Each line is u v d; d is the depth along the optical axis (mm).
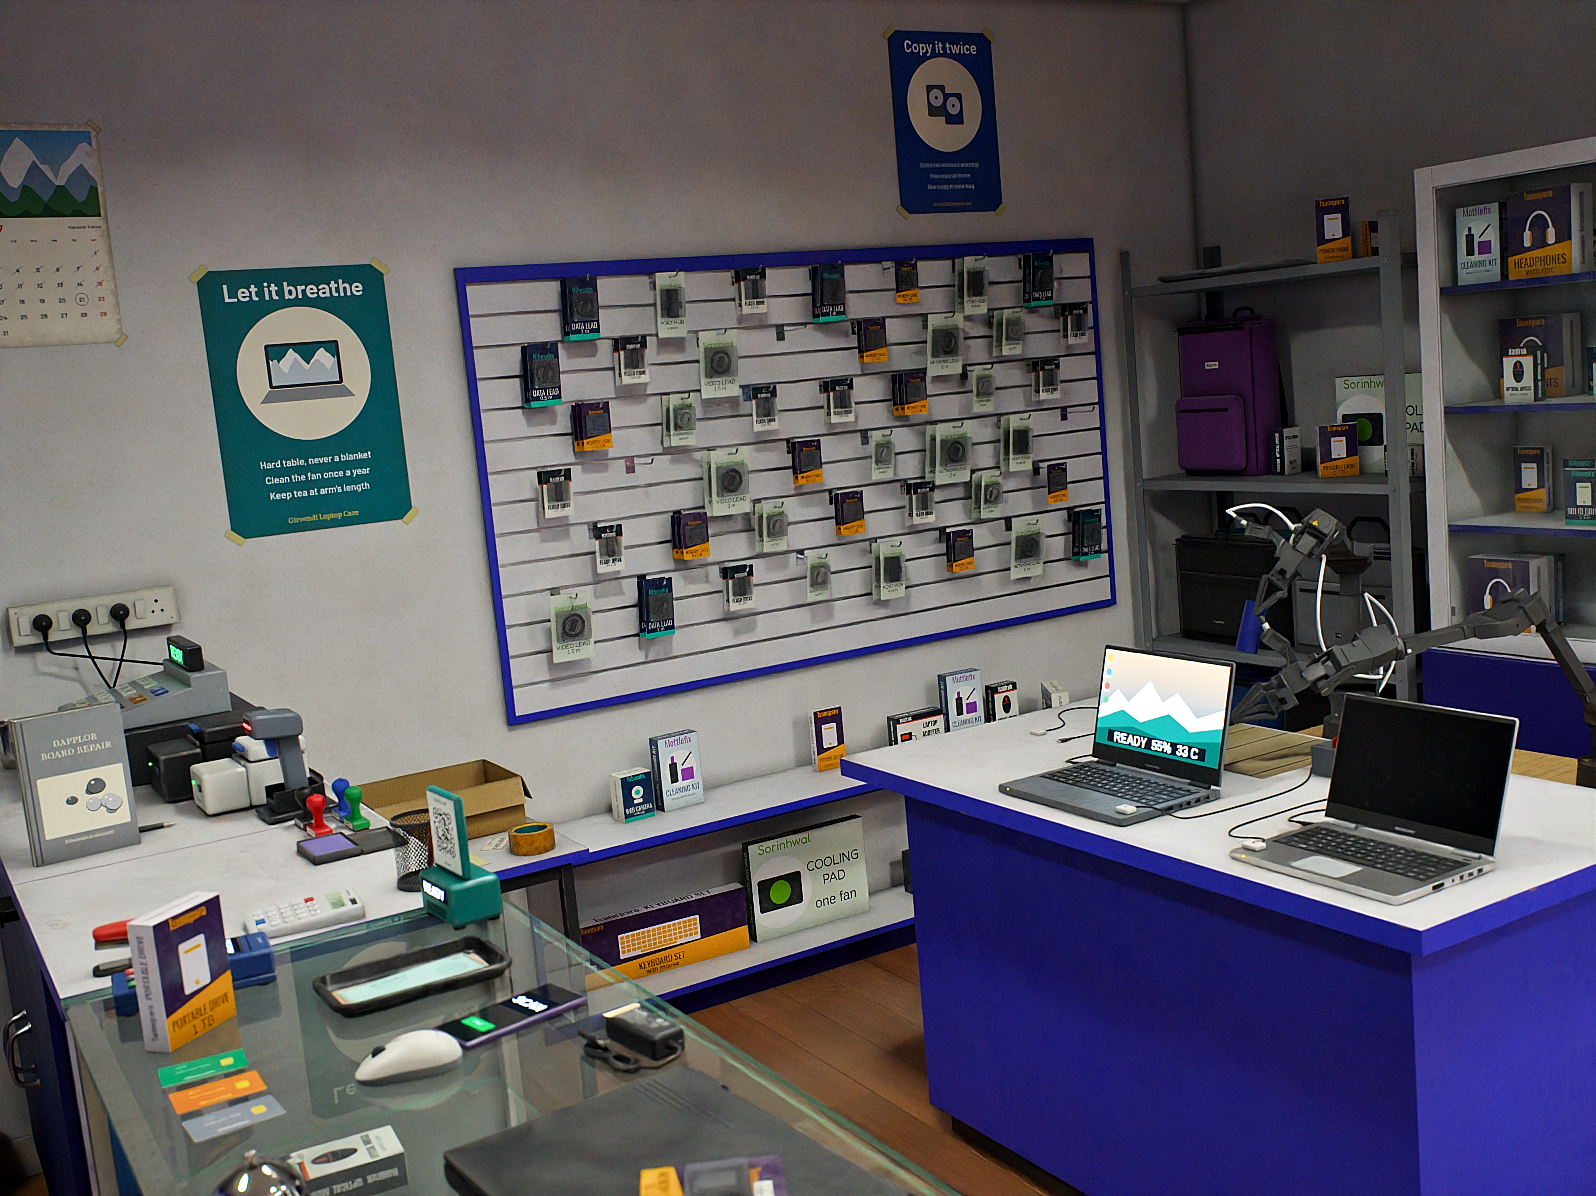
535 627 4007
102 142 3440
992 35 4623
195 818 2758
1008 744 3254
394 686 3854
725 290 4214
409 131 3777
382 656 3833
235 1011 1824
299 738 2818
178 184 3524
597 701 4106
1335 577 4434
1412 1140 2253
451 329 3863
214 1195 1331
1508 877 2239
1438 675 4069
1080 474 4883
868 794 4579
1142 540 4951
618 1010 1667
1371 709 2484
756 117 4248
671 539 4184
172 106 3507
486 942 1935
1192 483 4736
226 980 1813
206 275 3566
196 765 2822
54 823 2543
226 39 3554
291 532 3702
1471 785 2317
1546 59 4004
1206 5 4914
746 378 4264
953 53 4556
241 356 3617
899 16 4456
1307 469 4761
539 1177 1323
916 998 4043
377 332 3771
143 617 3514
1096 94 4836
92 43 3416
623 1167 1327
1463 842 2312
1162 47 4958
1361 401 4463
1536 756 3270
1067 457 4867
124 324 3488
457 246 3856
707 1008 4102
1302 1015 2398
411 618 3863
